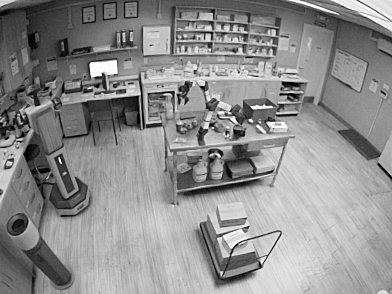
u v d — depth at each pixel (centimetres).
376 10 110.0
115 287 192.7
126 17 350.2
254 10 395.2
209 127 267.6
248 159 327.9
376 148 405.1
